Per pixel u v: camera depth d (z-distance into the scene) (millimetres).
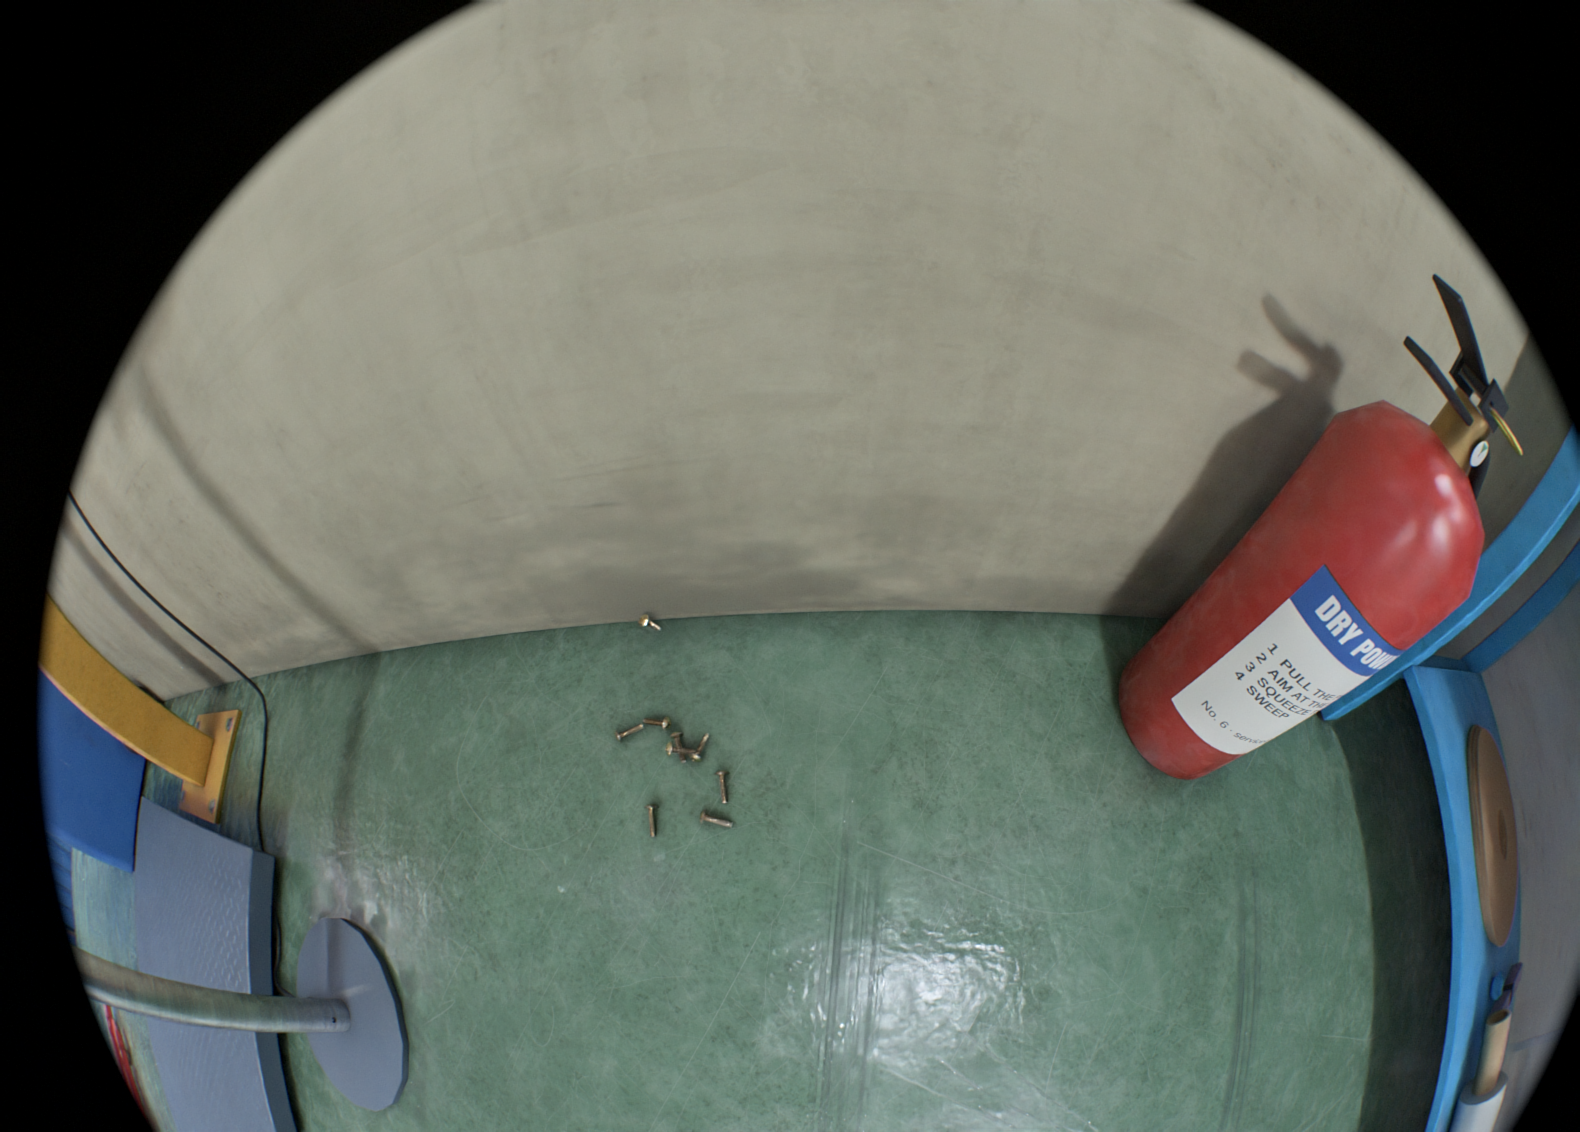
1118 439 298
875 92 94
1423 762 452
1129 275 176
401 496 285
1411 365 116
